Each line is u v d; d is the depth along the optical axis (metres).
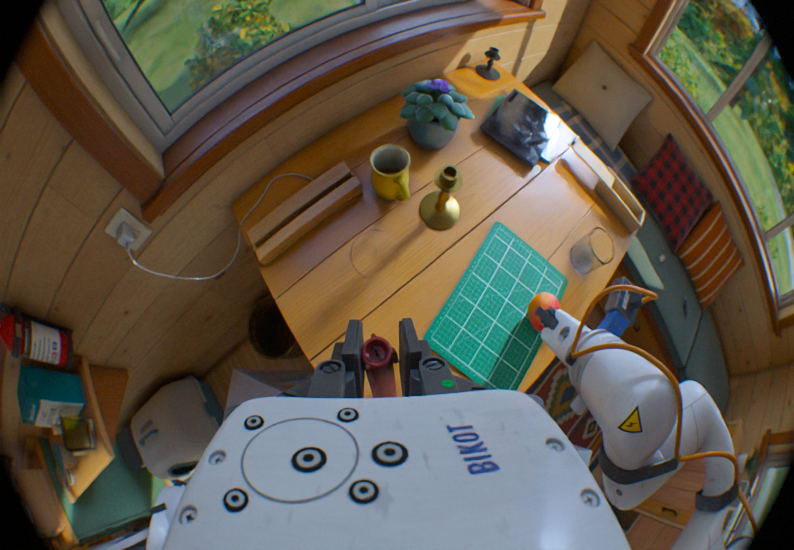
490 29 0.672
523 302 0.556
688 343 0.790
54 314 0.277
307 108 0.568
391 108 0.701
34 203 0.142
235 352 1.233
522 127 0.670
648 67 0.682
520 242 0.594
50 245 0.216
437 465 0.050
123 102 0.271
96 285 0.388
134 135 0.312
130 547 0.546
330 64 0.487
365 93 0.646
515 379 0.513
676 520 0.379
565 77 1.061
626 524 0.761
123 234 0.366
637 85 0.807
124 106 0.278
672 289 0.868
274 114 0.478
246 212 0.610
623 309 0.249
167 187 0.406
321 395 0.090
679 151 0.772
